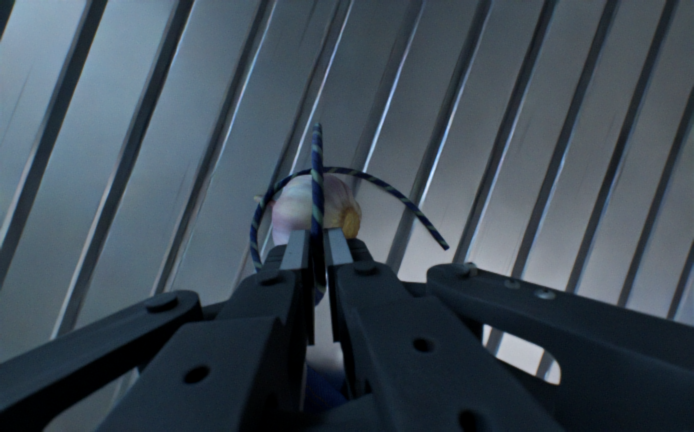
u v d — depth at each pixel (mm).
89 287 168
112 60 165
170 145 170
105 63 164
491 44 190
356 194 183
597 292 205
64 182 164
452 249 191
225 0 171
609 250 205
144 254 170
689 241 212
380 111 195
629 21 201
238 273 177
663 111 206
